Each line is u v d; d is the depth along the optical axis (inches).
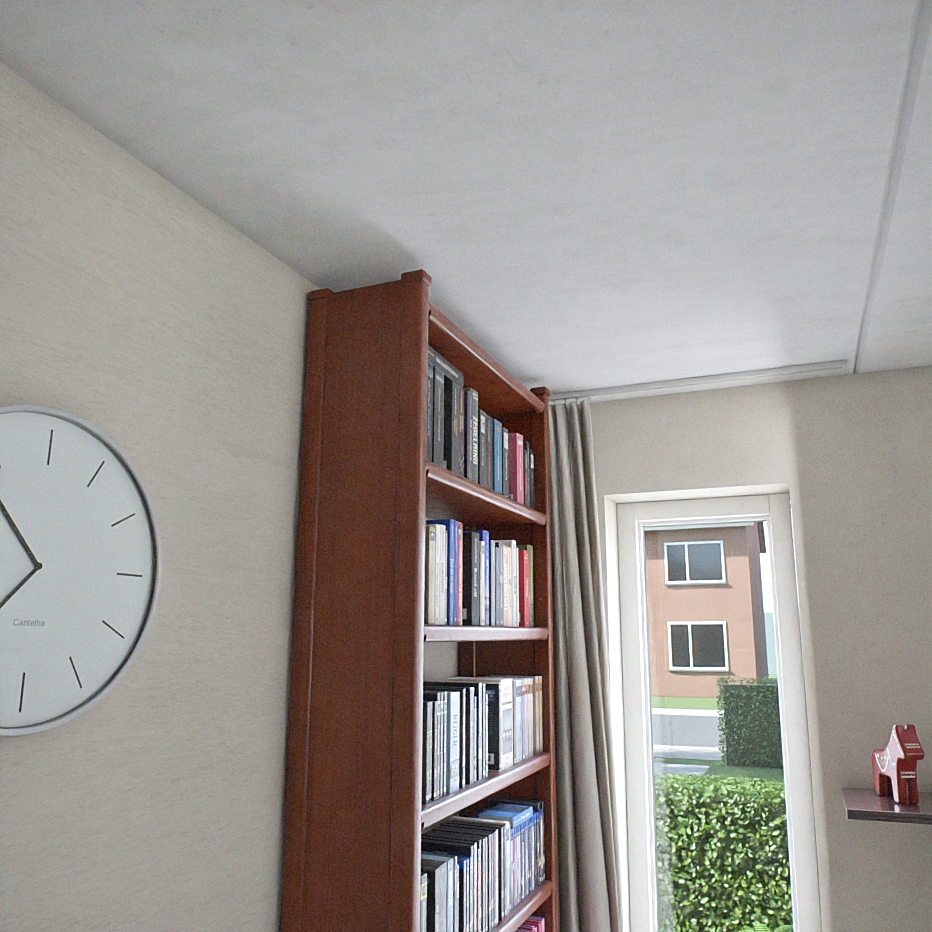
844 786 78.46
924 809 67.96
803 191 50.48
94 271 43.59
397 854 50.80
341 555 57.13
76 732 40.08
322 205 52.56
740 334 74.92
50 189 41.21
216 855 48.69
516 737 72.24
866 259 59.60
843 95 41.28
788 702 87.83
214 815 48.85
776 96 41.46
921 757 69.38
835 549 83.19
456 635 59.81
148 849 43.74
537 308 69.23
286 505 58.66
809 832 84.41
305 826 53.97
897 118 43.27
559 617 86.30
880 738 78.06
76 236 42.59
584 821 80.28
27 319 39.37
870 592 81.06
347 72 39.92
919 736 76.76
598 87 40.97
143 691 44.46
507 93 41.49
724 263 60.54
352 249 58.64
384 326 59.65
